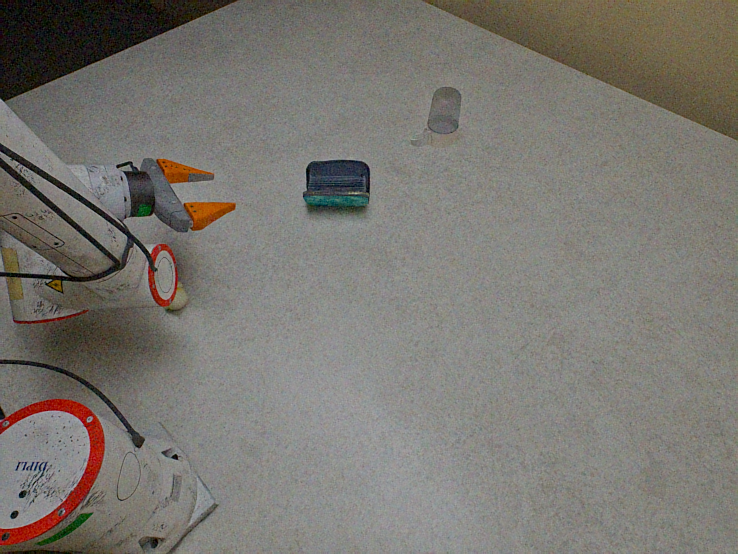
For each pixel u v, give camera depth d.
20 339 0.724
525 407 0.647
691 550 0.548
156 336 0.722
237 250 0.815
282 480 0.599
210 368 0.689
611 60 1.121
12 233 0.400
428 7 1.284
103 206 0.465
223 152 0.962
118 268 0.488
